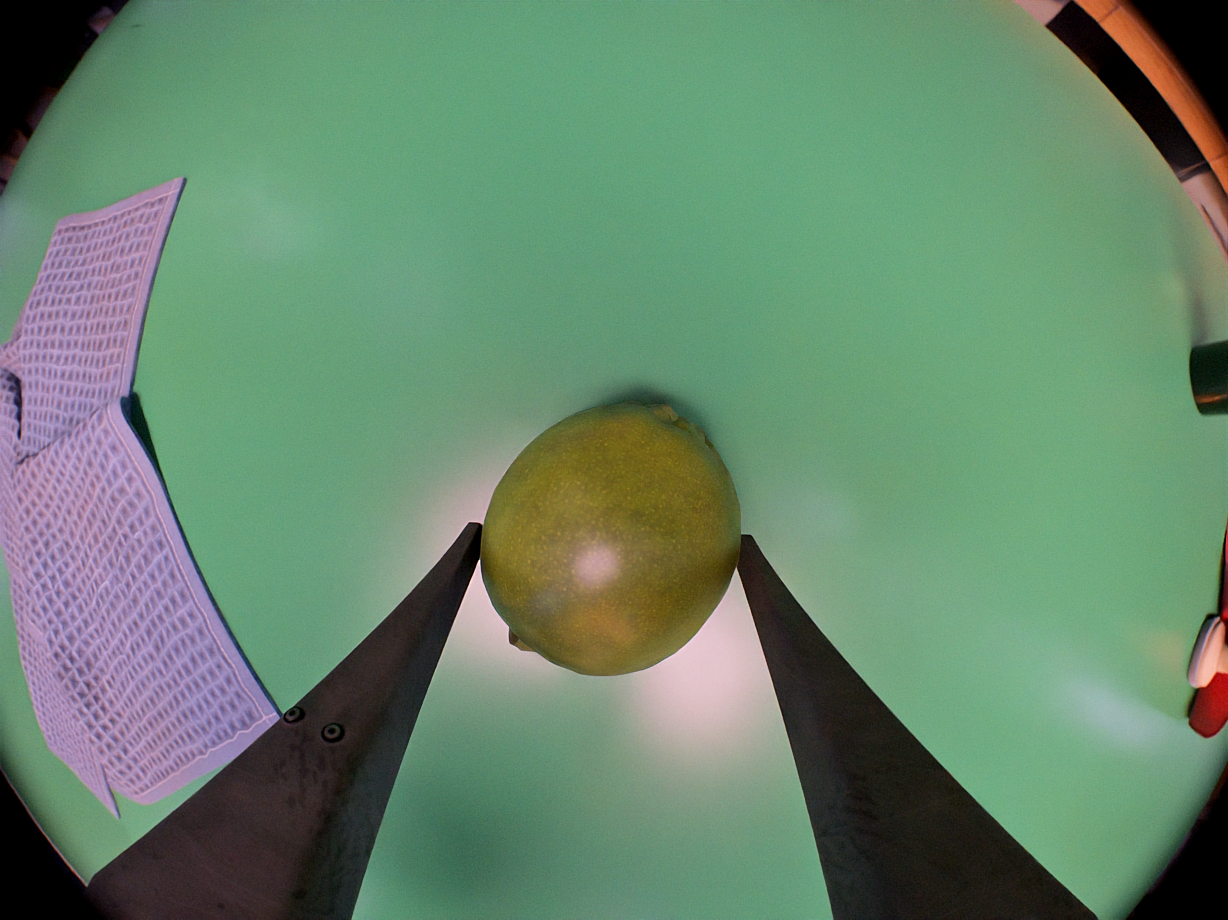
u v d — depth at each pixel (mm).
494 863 149
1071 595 152
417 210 149
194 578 144
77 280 139
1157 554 154
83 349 143
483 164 149
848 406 151
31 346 125
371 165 149
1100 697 153
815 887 150
